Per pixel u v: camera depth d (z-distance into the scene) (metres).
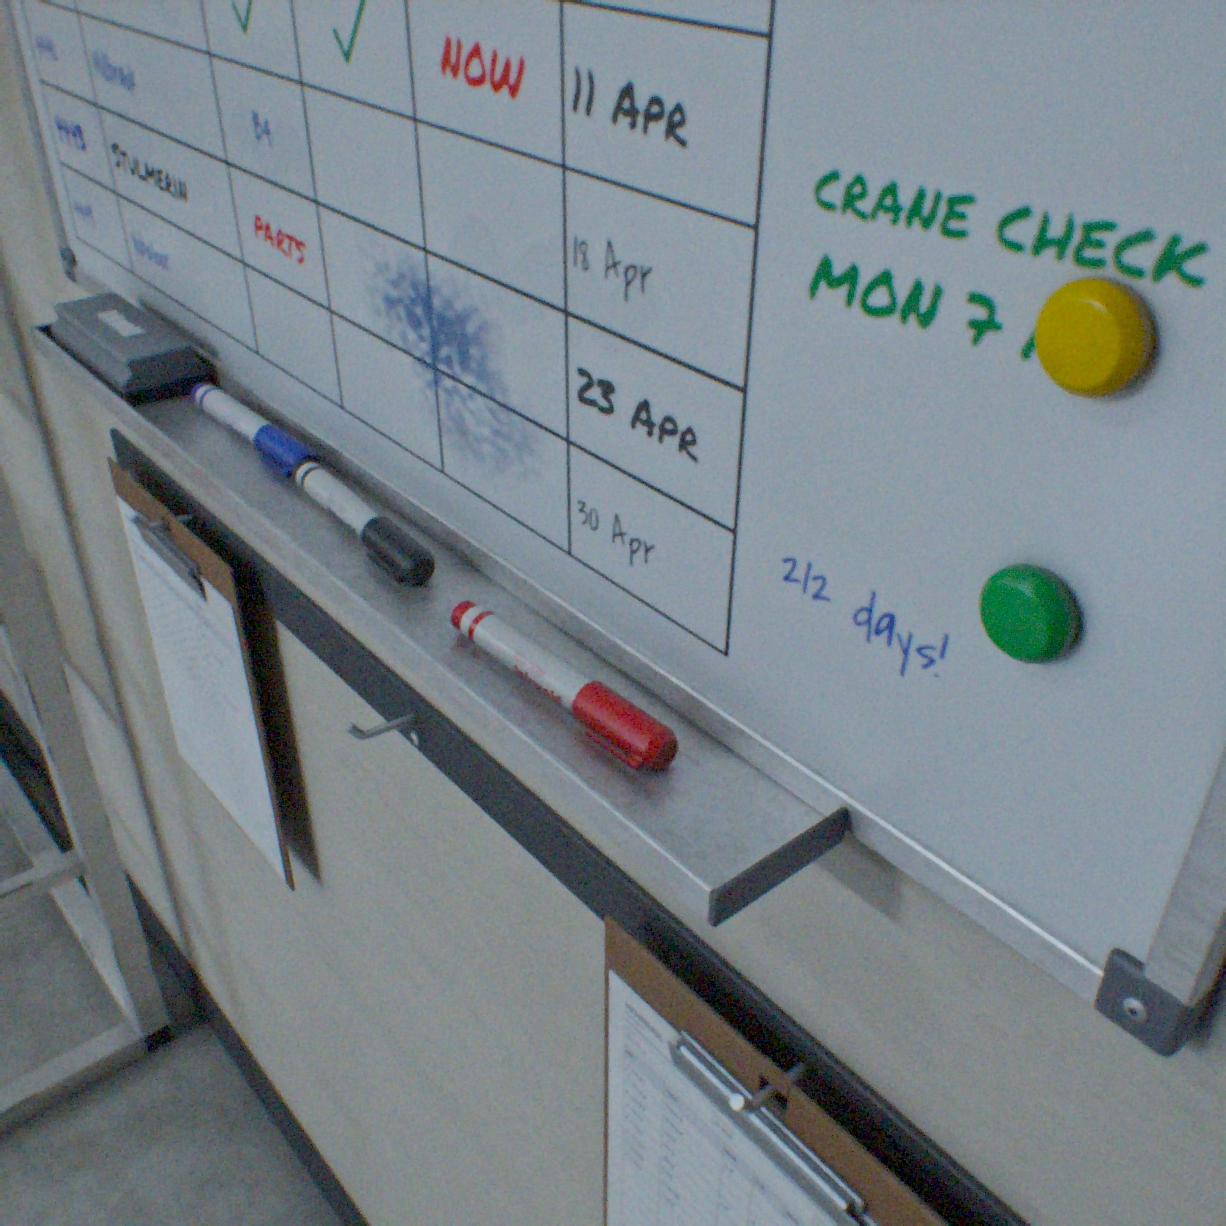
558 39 0.409
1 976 1.794
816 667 0.421
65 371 0.783
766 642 0.437
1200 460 0.288
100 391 0.738
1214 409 0.281
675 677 0.487
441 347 0.538
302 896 1.103
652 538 0.469
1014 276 0.308
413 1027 0.982
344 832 0.940
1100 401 0.302
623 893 0.608
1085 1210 0.433
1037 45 0.282
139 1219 1.489
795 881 0.499
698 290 0.400
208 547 0.876
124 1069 1.664
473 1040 0.880
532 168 0.445
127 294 0.845
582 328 0.456
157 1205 1.504
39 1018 1.733
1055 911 0.375
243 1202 1.508
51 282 1.026
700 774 0.462
